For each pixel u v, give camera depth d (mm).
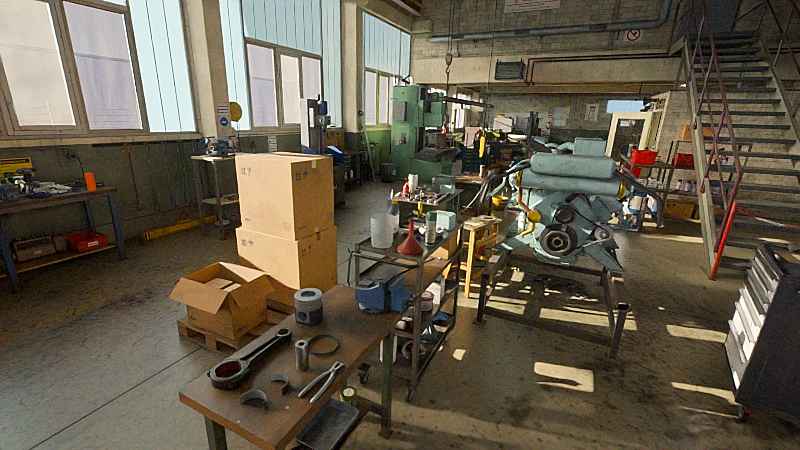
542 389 2437
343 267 4280
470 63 11220
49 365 2524
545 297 3702
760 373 2100
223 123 5634
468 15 10905
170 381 2410
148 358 2625
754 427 2181
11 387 2318
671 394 2427
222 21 5834
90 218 4439
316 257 3157
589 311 3455
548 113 20219
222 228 5027
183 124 5524
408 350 2470
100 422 2081
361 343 1510
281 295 3131
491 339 2972
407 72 12077
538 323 2949
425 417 2183
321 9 7816
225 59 5987
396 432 2073
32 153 3963
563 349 2870
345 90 8909
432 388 2417
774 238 5885
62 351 2672
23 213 3974
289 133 7445
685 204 6425
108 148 4601
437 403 2292
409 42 11866
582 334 2809
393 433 2066
